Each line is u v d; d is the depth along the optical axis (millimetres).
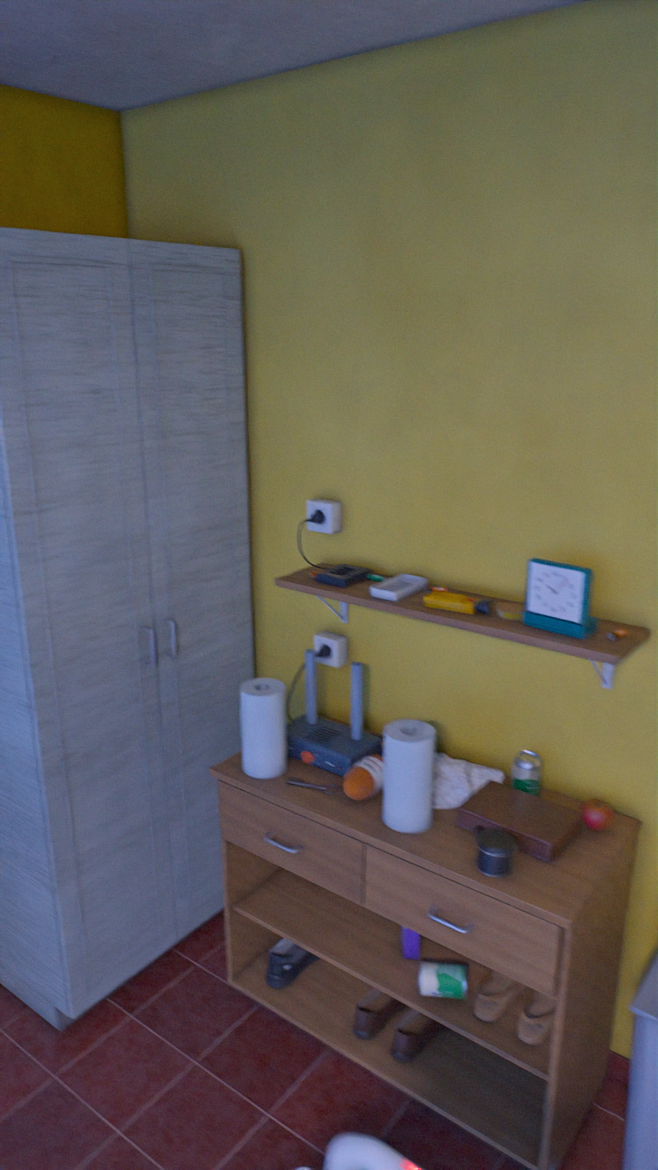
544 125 1684
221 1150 1940
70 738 2044
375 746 2143
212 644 2394
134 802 2256
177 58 1914
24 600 1872
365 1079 2126
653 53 1534
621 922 1945
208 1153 1933
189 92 2195
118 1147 1947
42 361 1803
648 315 1651
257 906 2294
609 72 1587
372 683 2315
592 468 1794
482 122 1760
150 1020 2314
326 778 2093
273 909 2282
